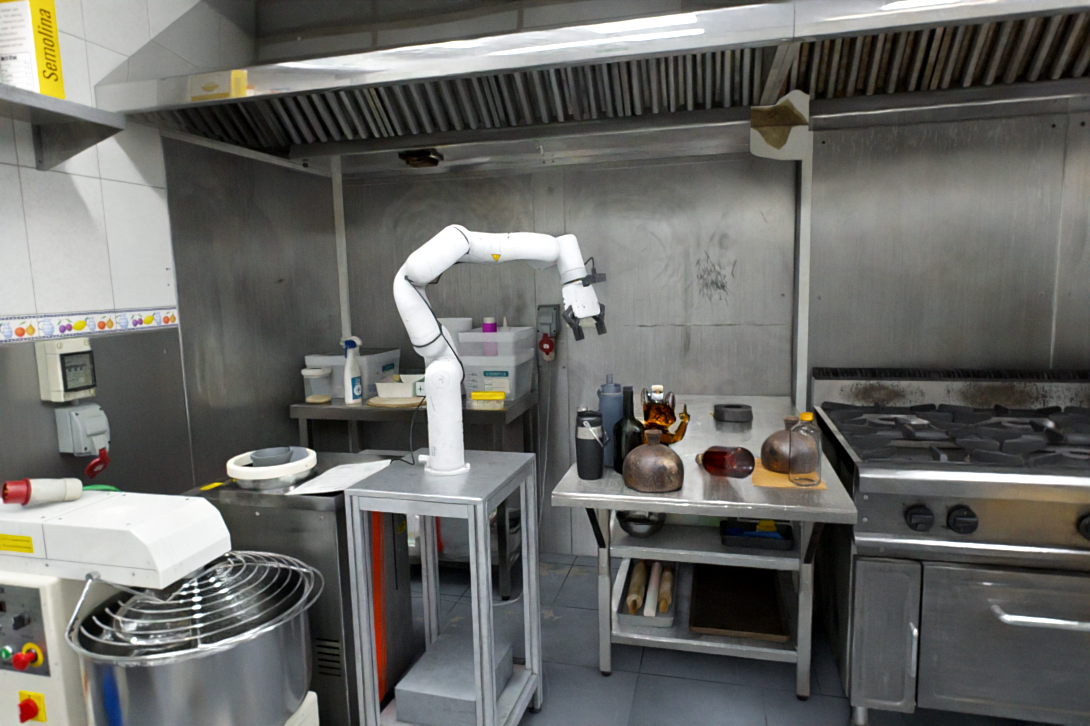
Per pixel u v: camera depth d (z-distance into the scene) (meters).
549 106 2.629
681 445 2.146
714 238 2.956
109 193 2.124
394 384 3.024
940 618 1.792
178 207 2.397
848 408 2.490
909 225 2.598
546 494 3.315
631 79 2.453
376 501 1.717
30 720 1.553
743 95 2.431
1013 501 1.733
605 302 3.113
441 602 2.872
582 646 2.501
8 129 1.820
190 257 2.453
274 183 2.915
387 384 3.027
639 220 3.026
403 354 3.405
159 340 2.320
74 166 2.008
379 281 3.384
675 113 2.520
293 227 3.047
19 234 1.851
